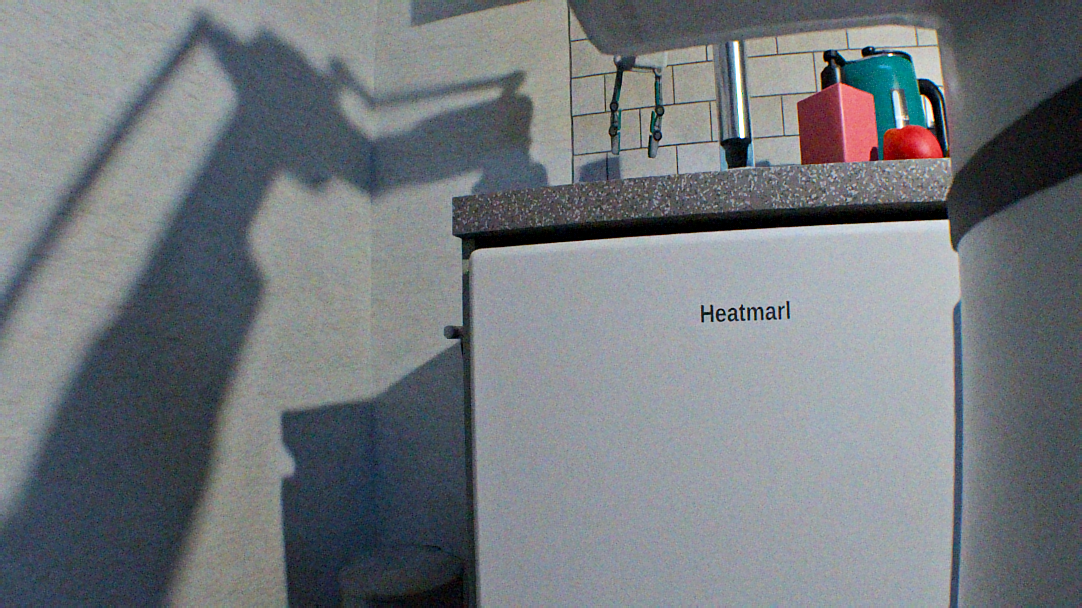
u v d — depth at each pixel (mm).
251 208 1021
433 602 1018
